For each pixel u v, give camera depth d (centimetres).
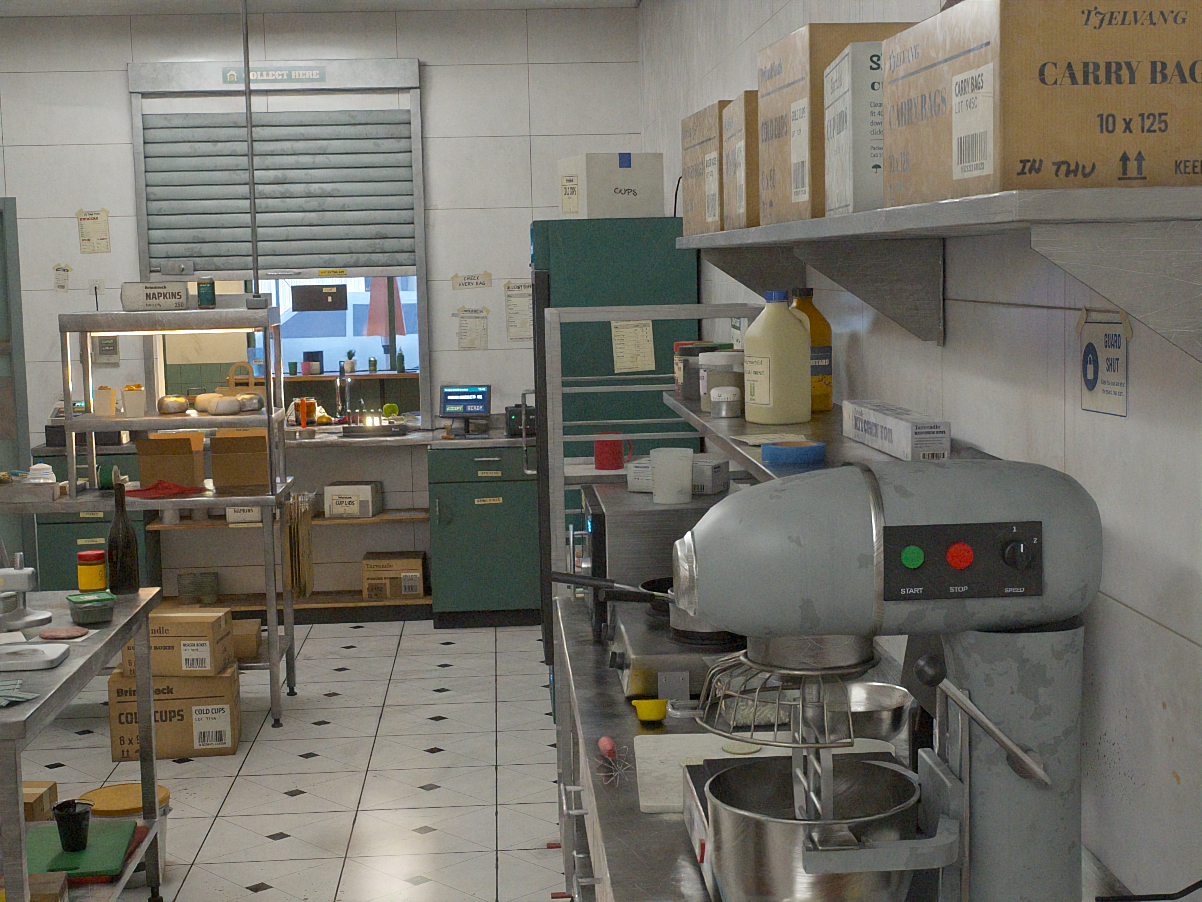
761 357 342.9
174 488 674.0
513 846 528.9
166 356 1328.0
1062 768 191.5
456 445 832.9
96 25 860.7
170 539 888.6
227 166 867.2
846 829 186.8
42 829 470.6
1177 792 199.0
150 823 482.5
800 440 308.8
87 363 688.8
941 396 299.5
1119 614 216.0
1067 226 163.9
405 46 871.1
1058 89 166.5
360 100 872.4
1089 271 164.5
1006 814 191.6
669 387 451.4
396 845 532.4
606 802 276.2
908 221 190.8
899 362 330.0
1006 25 165.4
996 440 267.2
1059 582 187.3
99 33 861.1
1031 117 166.5
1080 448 228.6
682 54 682.3
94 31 860.9
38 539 846.7
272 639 668.8
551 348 445.9
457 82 874.5
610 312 445.9
